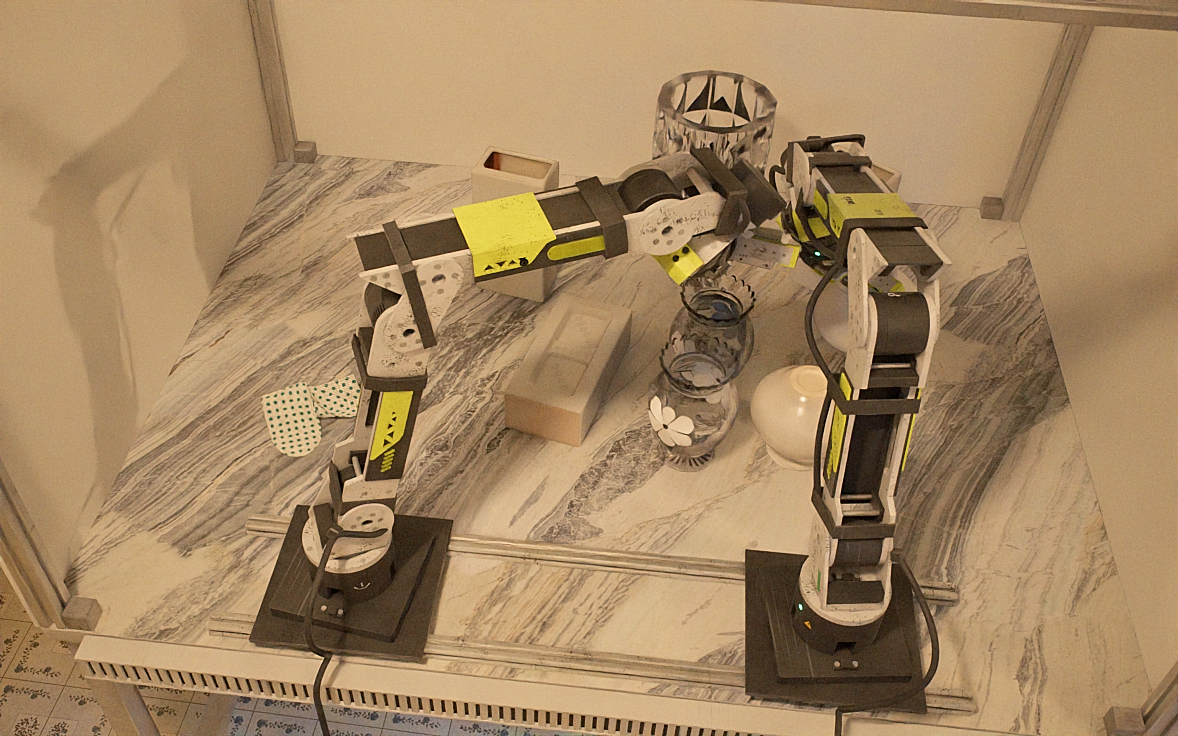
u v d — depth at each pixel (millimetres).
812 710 1210
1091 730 1200
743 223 1033
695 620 1284
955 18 1629
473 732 1979
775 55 1699
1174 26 641
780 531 1377
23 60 1121
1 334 1128
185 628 1261
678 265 1066
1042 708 1217
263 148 1824
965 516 1400
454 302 1658
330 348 1583
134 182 1384
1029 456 1472
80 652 1240
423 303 988
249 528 1342
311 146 1886
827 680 1197
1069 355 1561
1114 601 1316
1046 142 1721
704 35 1689
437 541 1321
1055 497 1425
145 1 1368
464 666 1236
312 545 1213
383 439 1093
